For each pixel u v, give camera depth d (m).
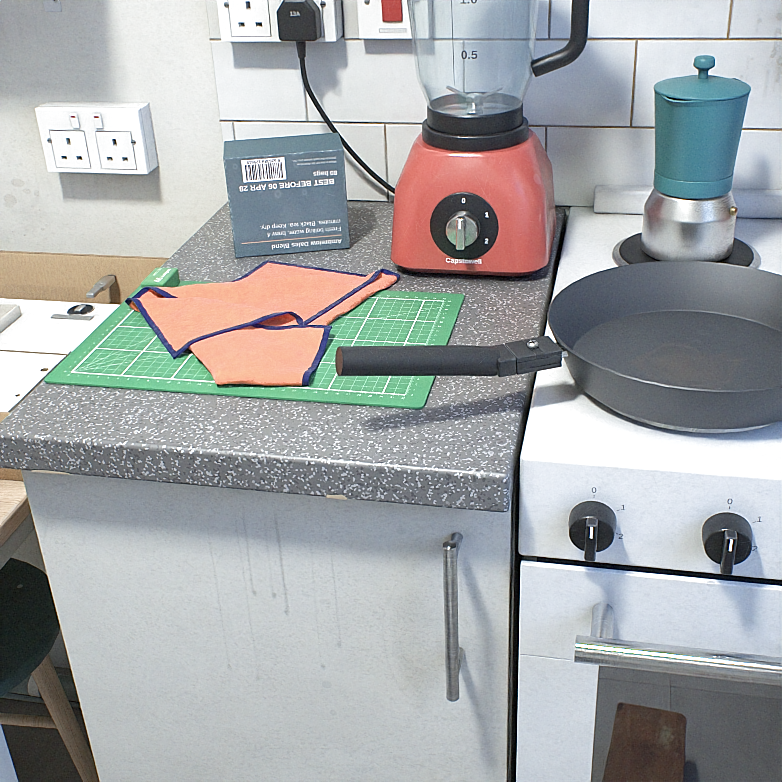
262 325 1.049
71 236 1.524
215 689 1.056
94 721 1.118
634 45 1.234
